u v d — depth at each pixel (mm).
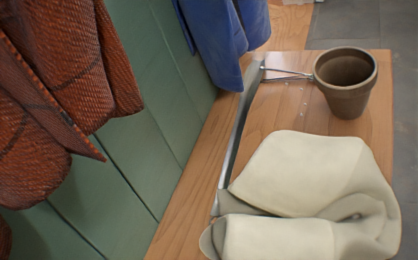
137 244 591
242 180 483
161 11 640
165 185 665
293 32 1755
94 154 266
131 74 365
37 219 412
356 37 1604
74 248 465
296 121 714
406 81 1332
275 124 725
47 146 263
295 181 476
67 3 255
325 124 687
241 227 425
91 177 499
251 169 481
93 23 289
